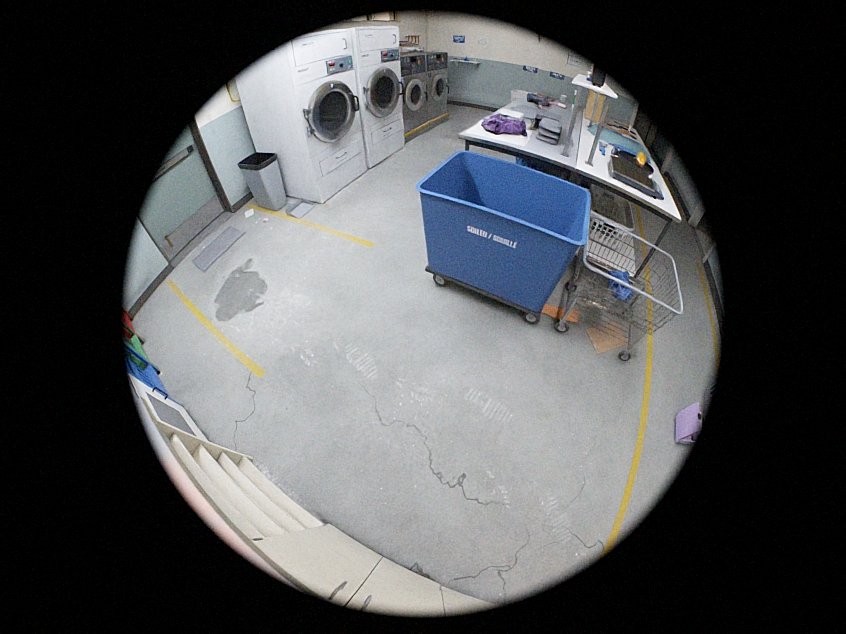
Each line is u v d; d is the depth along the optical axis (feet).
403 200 8.892
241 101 6.468
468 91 15.711
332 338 5.932
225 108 6.557
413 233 7.863
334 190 9.132
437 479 4.290
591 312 6.219
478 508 3.958
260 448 4.487
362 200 8.986
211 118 6.305
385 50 7.256
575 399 5.004
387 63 7.800
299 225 8.343
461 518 3.869
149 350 5.643
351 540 3.292
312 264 7.258
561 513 3.747
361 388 5.285
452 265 5.740
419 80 10.181
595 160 5.086
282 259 7.439
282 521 2.987
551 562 3.213
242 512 2.536
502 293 5.621
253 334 5.995
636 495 3.666
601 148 5.587
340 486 4.190
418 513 3.941
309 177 8.157
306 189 8.702
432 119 13.115
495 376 5.385
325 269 7.128
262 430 4.704
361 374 5.455
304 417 4.914
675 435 4.216
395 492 4.160
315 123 6.736
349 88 7.015
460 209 4.487
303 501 3.975
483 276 5.521
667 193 4.591
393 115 9.830
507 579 3.126
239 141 7.895
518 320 6.128
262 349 5.765
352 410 5.027
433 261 5.945
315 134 7.050
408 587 2.408
